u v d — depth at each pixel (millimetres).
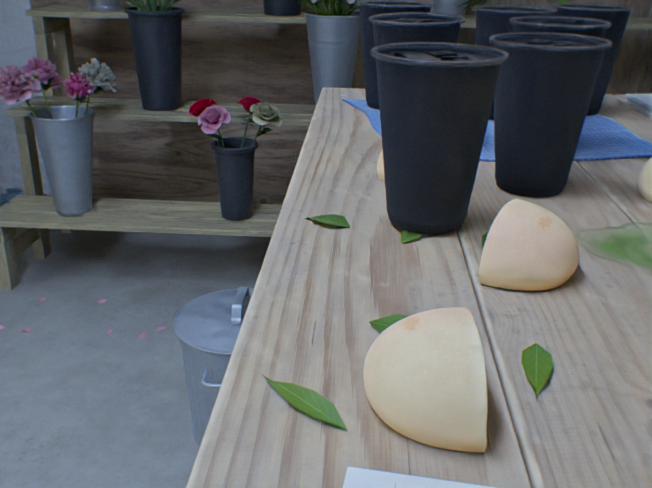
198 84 3010
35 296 2393
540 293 460
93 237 2866
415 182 523
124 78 3021
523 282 454
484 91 498
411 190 527
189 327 1597
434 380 308
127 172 3179
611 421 339
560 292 462
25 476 1603
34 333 2172
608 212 601
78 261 2653
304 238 539
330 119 897
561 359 388
